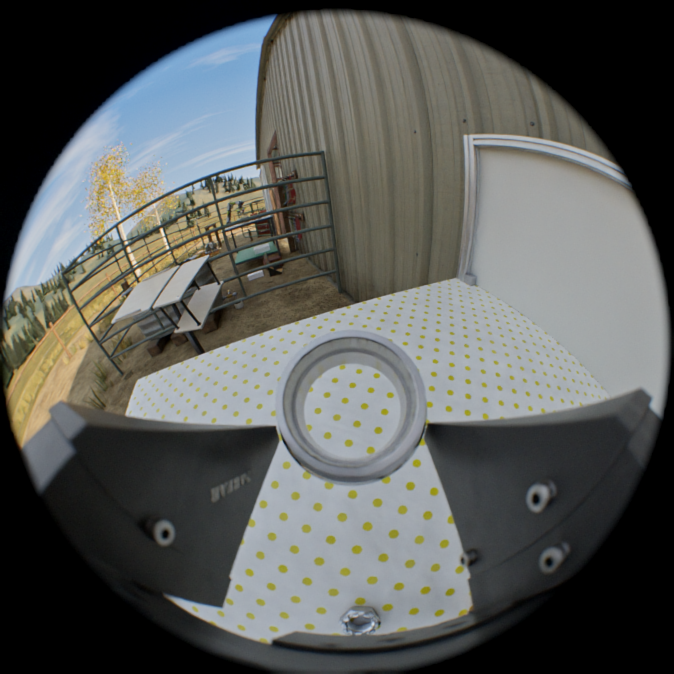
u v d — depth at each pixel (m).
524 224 0.387
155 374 0.499
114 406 1.326
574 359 0.337
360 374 0.430
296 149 2.018
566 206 0.221
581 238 0.221
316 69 0.689
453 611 0.073
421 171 0.698
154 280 1.027
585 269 0.244
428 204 0.795
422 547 0.174
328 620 0.097
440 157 0.583
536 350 0.396
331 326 0.569
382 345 0.088
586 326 0.285
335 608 0.115
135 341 2.289
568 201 0.206
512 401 0.315
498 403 0.321
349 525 0.218
